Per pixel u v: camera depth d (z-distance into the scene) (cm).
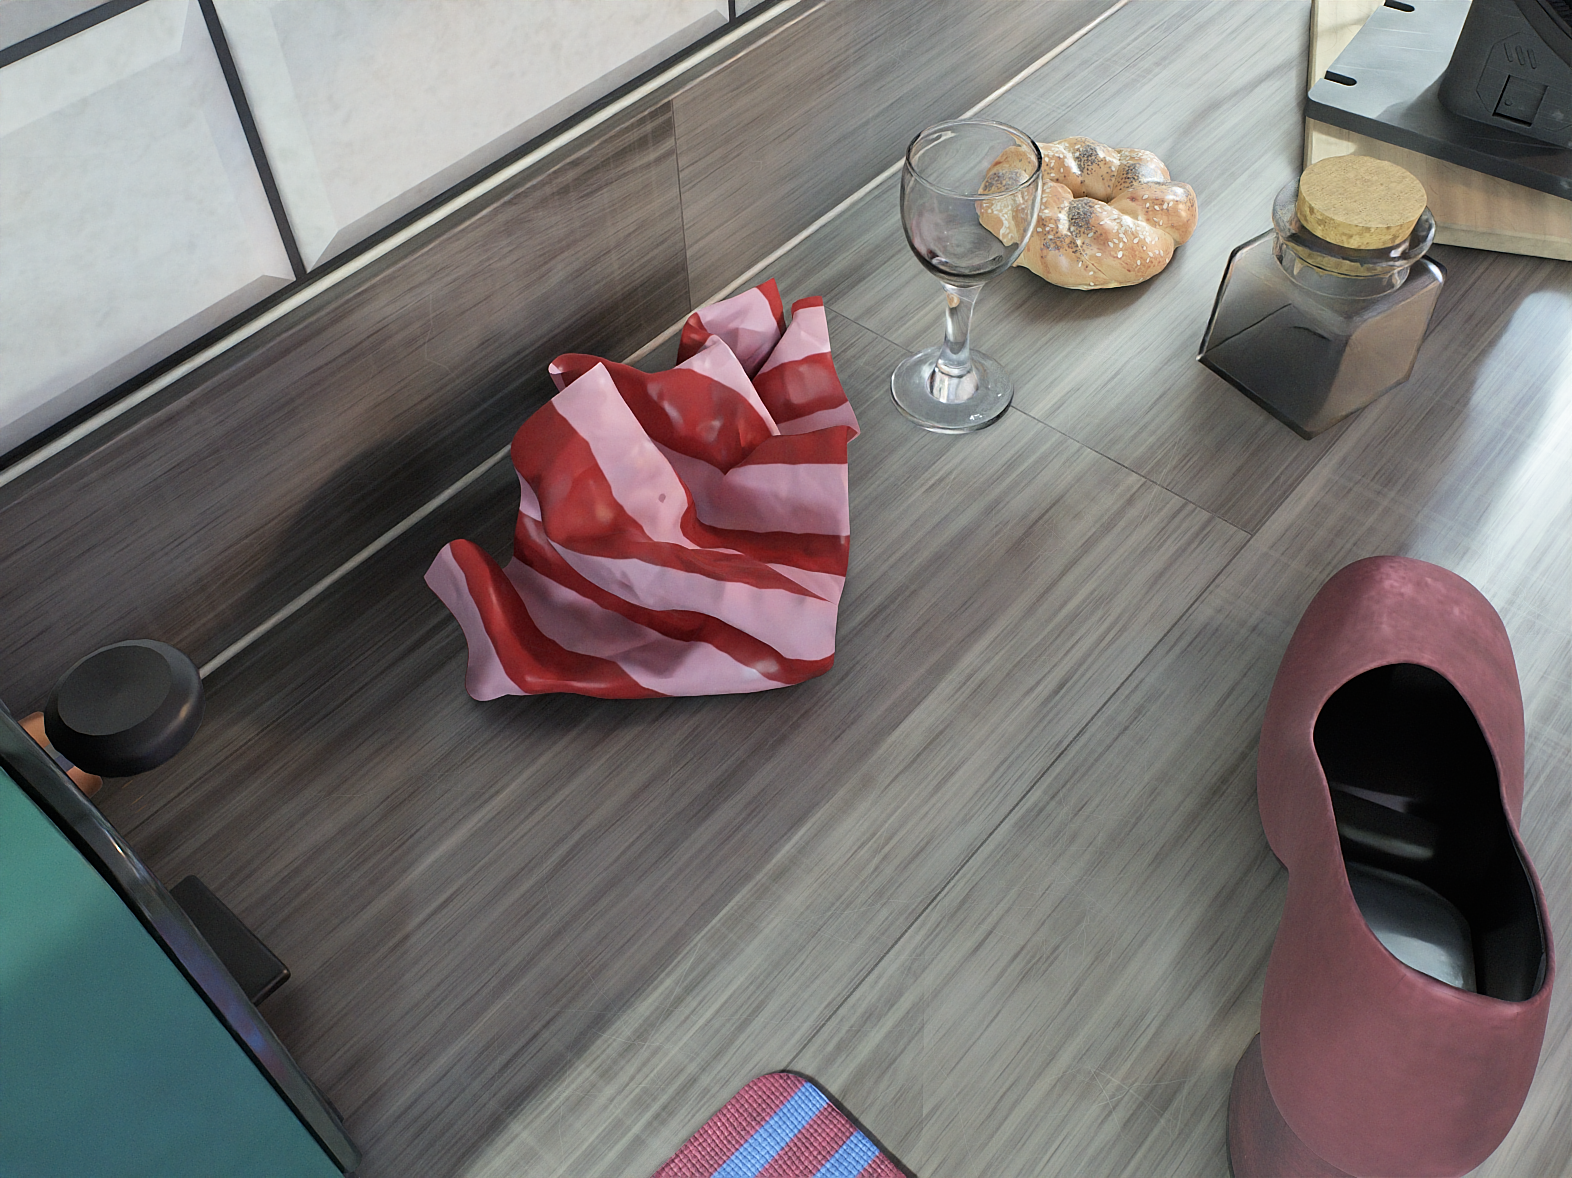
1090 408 56.2
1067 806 44.7
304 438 46.9
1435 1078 27.7
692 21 52.5
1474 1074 27.5
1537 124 63.3
